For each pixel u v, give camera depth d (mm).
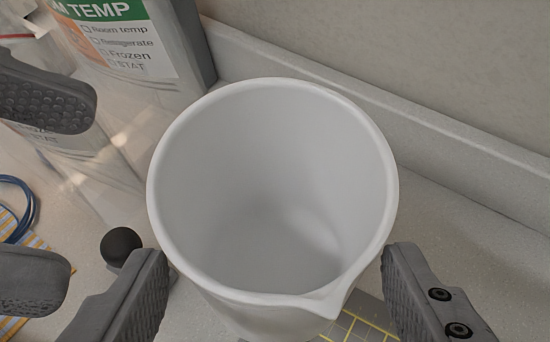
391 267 159
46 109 188
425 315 124
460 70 342
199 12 500
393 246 163
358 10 361
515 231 384
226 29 469
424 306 128
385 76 394
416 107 382
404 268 148
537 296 352
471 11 303
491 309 350
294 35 430
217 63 507
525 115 334
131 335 131
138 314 136
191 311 375
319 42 415
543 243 375
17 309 139
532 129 339
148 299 147
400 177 426
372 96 395
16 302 136
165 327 370
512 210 380
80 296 393
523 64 307
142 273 150
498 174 361
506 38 301
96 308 130
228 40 462
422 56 354
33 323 384
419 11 327
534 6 275
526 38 292
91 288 397
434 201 408
